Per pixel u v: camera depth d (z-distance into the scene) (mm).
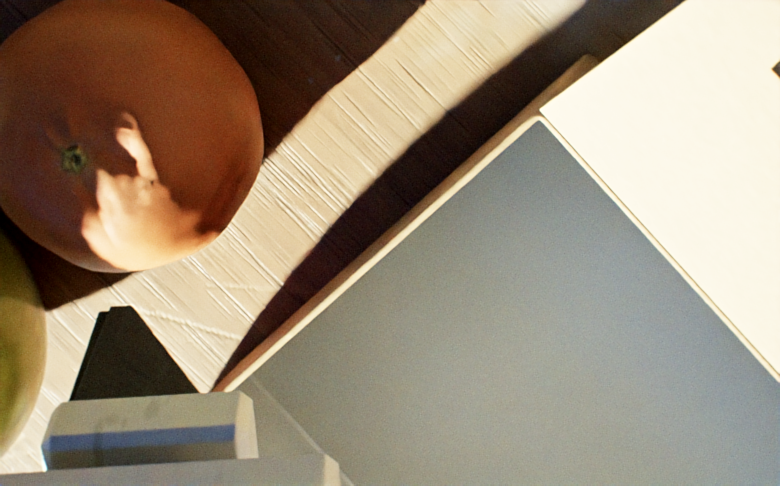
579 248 380
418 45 378
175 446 206
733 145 253
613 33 366
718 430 383
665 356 382
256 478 195
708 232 284
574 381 389
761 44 224
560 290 384
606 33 366
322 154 391
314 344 404
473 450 401
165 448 206
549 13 368
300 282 402
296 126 391
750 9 220
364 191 391
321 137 390
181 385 227
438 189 358
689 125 260
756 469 384
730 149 255
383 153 387
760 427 381
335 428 409
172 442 206
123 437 206
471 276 389
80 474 198
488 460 400
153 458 206
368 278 395
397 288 394
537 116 305
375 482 410
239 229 402
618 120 279
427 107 381
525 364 391
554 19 368
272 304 405
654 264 376
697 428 385
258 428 397
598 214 377
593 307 383
